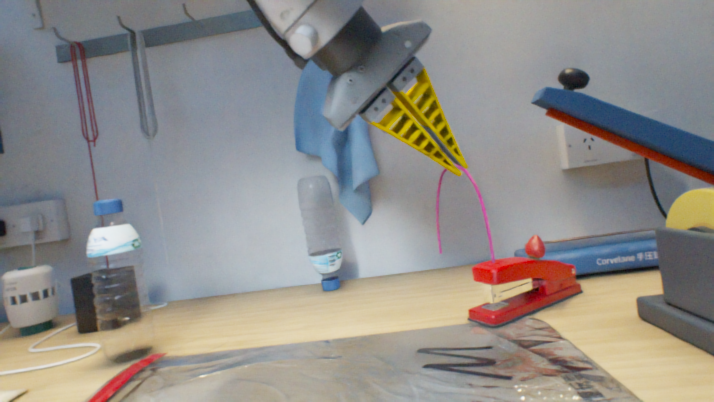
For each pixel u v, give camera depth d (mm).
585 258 576
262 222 830
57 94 855
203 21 821
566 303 495
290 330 541
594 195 779
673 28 759
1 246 839
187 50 831
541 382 326
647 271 576
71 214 861
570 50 774
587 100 593
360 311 582
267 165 826
